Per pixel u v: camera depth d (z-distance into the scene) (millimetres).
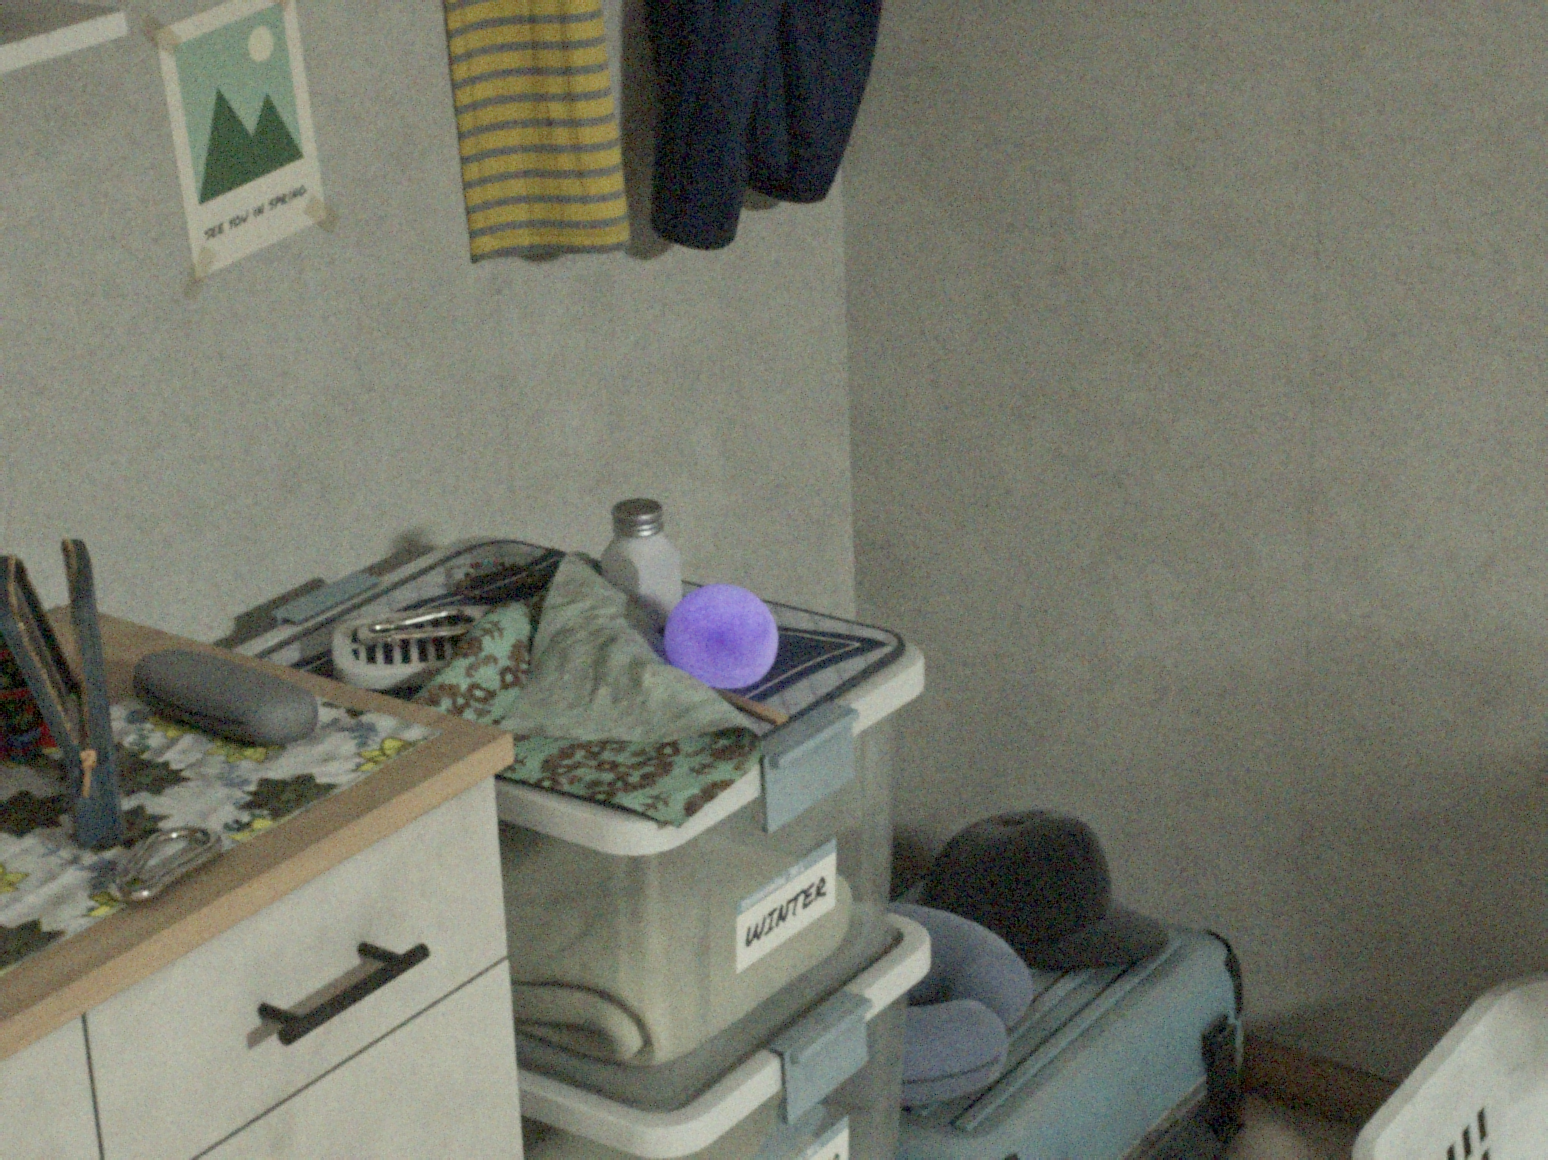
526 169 2948
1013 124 3257
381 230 2864
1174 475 3285
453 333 2965
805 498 3461
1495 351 3038
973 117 3281
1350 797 3291
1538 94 2931
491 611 2642
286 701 2363
